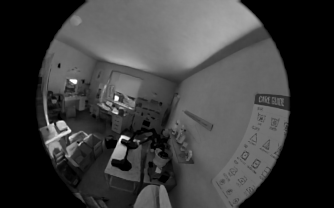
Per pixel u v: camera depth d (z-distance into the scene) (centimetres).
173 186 59.1
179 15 34.8
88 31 47.0
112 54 161.3
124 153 99.7
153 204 25.8
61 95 98.1
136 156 104.8
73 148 59.2
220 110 57.9
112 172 56.0
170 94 297.3
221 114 55.2
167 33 63.8
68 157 34.3
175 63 136.8
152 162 87.9
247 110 30.1
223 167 29.6
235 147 29.8
